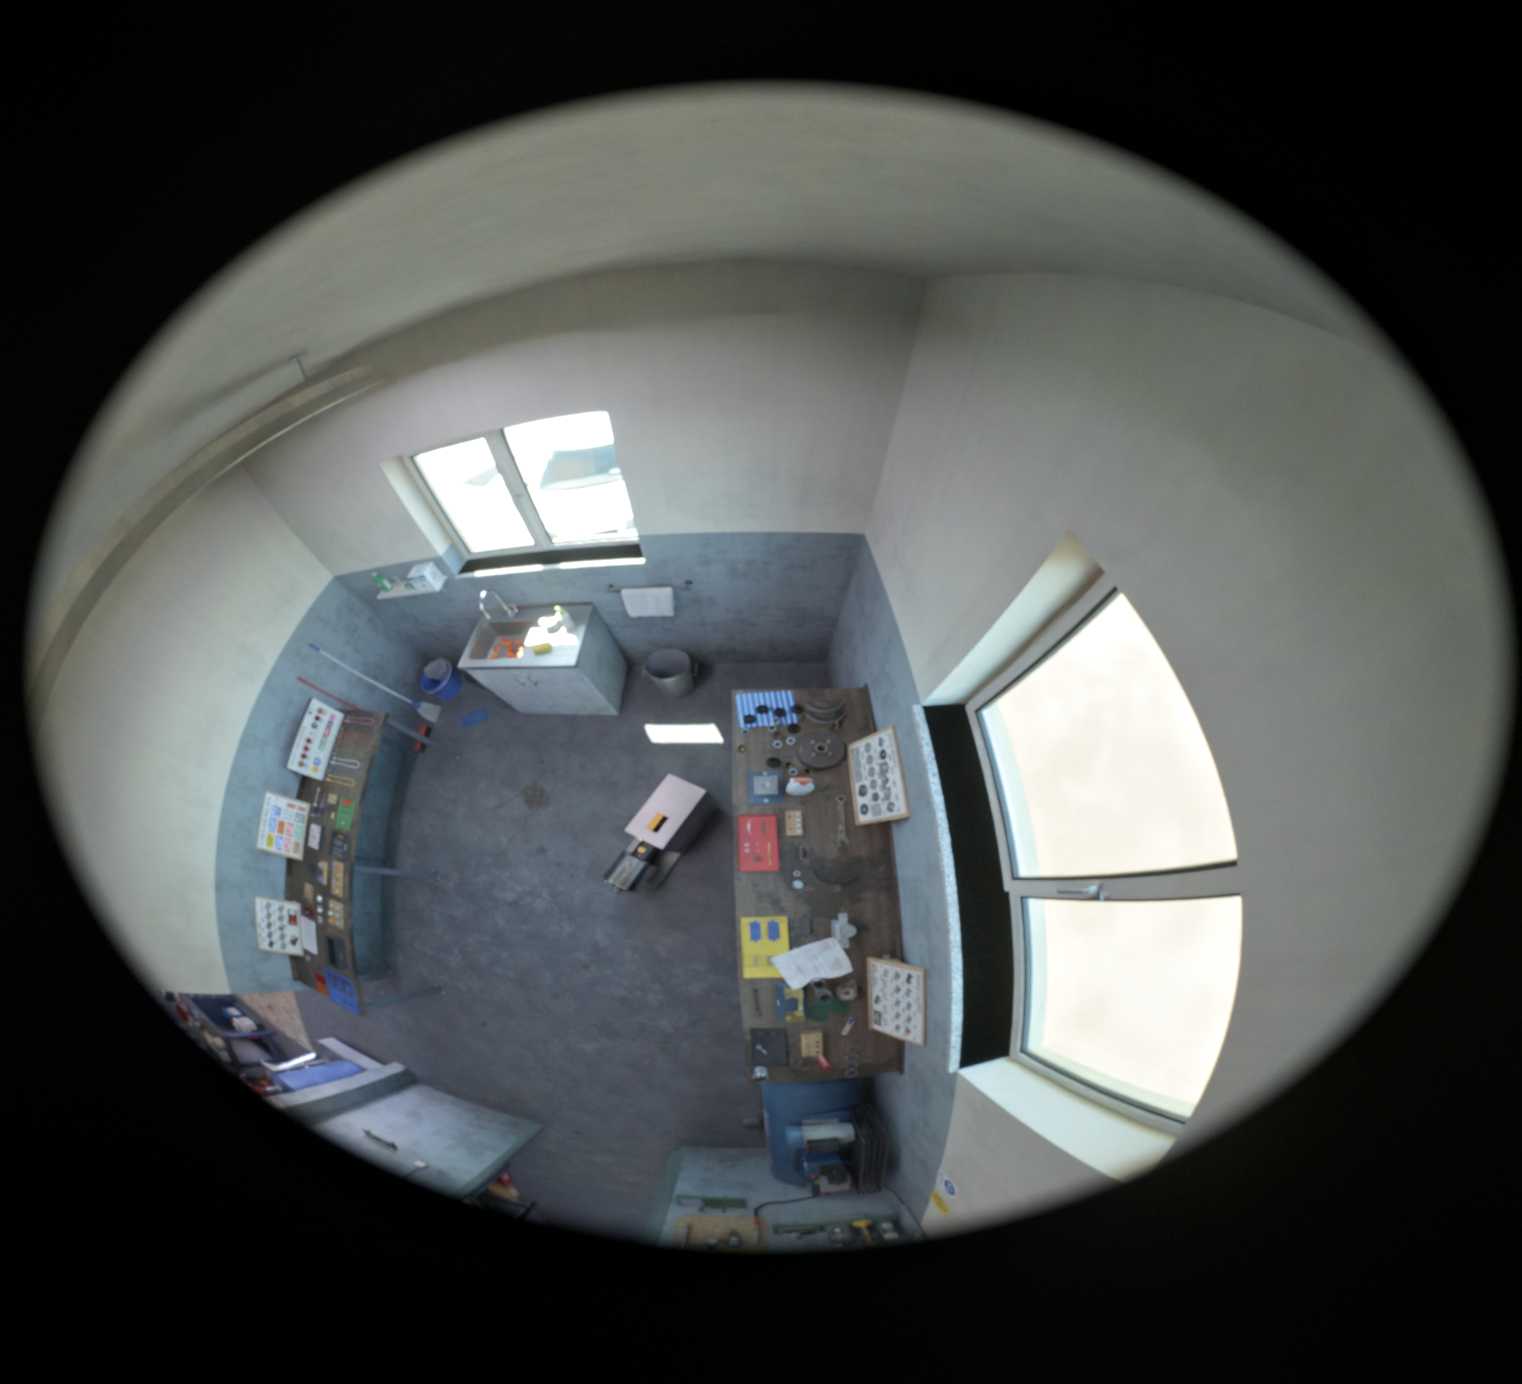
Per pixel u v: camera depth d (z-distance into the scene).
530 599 2.333
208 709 0.838
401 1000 1.003
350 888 1.182
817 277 0.730
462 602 2.287
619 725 2.854
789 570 2.231
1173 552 0.385
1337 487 0.105
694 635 2.823
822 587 2.378
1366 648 0.118
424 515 1.646
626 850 2.134
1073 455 0.530
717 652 3.053
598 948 1.856
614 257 0.455
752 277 0.731
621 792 2.547
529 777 2.560
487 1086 0.819
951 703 1.375
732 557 2.117
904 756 1.519
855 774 1.777
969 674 1.159
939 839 1.084
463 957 1.633
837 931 1.274
